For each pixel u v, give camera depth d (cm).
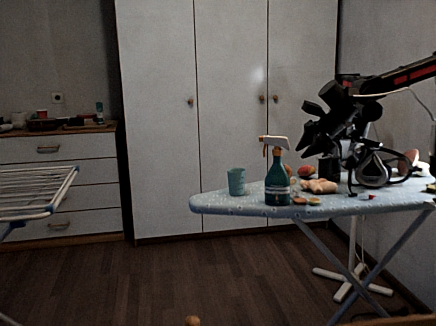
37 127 287.1
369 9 252.0
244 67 283.4
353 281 154.5
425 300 217.7
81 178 296.6
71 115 328.4
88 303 236.3
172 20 268.3
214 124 289.1
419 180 155.0
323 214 129.5
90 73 323.5
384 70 239.9
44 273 270.4
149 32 267.5
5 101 317.8
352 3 271.9
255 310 225.5
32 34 310.3
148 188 291.6
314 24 284.9
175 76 276.8
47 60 316.1
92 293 245.9
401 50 223.0
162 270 269.3
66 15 311.2
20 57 312.5
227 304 231.4
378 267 162.2
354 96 112.8
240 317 220.0
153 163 288.0
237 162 298.6
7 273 272.1
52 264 281.6
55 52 315.8
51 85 320.7
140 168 287.3
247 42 279.8
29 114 322.9
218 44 276.8
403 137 225.9
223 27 274.8
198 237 313.8
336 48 298.4
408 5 215.2
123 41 266.1
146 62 271.5
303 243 302.0
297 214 129.6
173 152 288.7
